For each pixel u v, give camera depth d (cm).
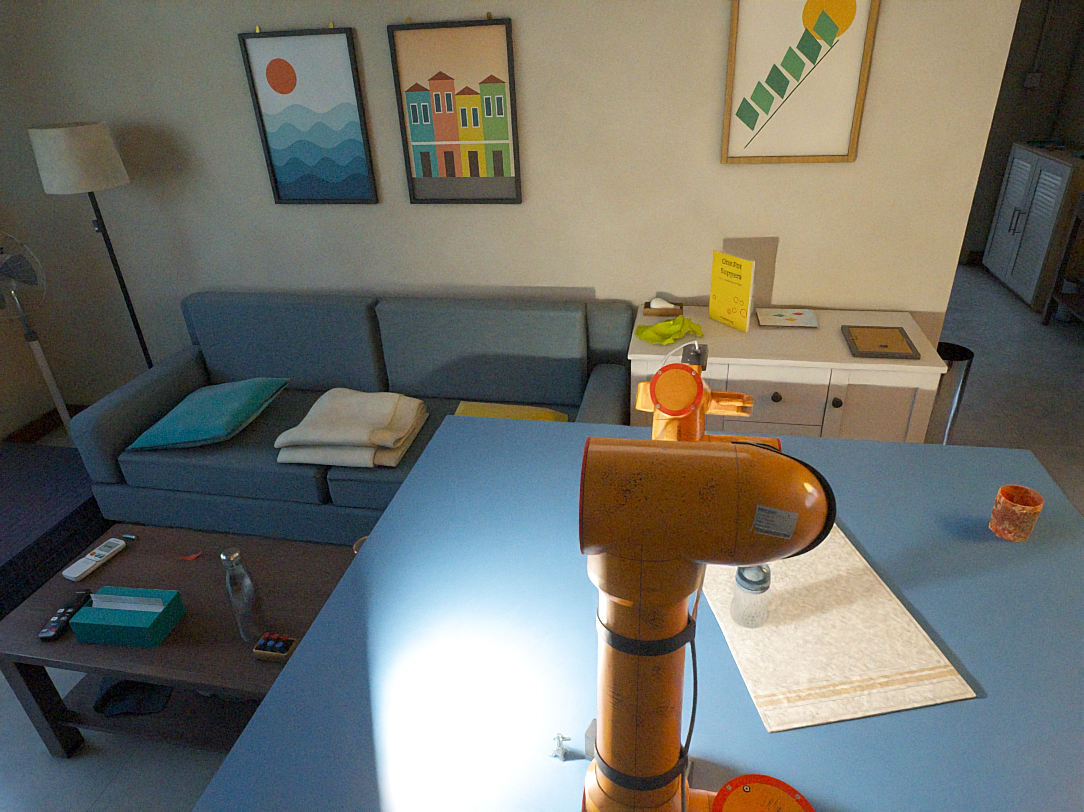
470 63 248.3
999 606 129.6
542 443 188.3
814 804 98.6
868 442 181.3
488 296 290.9
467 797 101.8
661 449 64.7
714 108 240.1
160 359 342.9
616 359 273.9
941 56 219.9
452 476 176.2
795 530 61.6
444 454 185.6
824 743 106.8
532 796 101.5
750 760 104.9
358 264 296.2
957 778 101.0
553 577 142.0
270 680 159.8
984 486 162.4
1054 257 426.0
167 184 296.7
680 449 64.5
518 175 262.5
